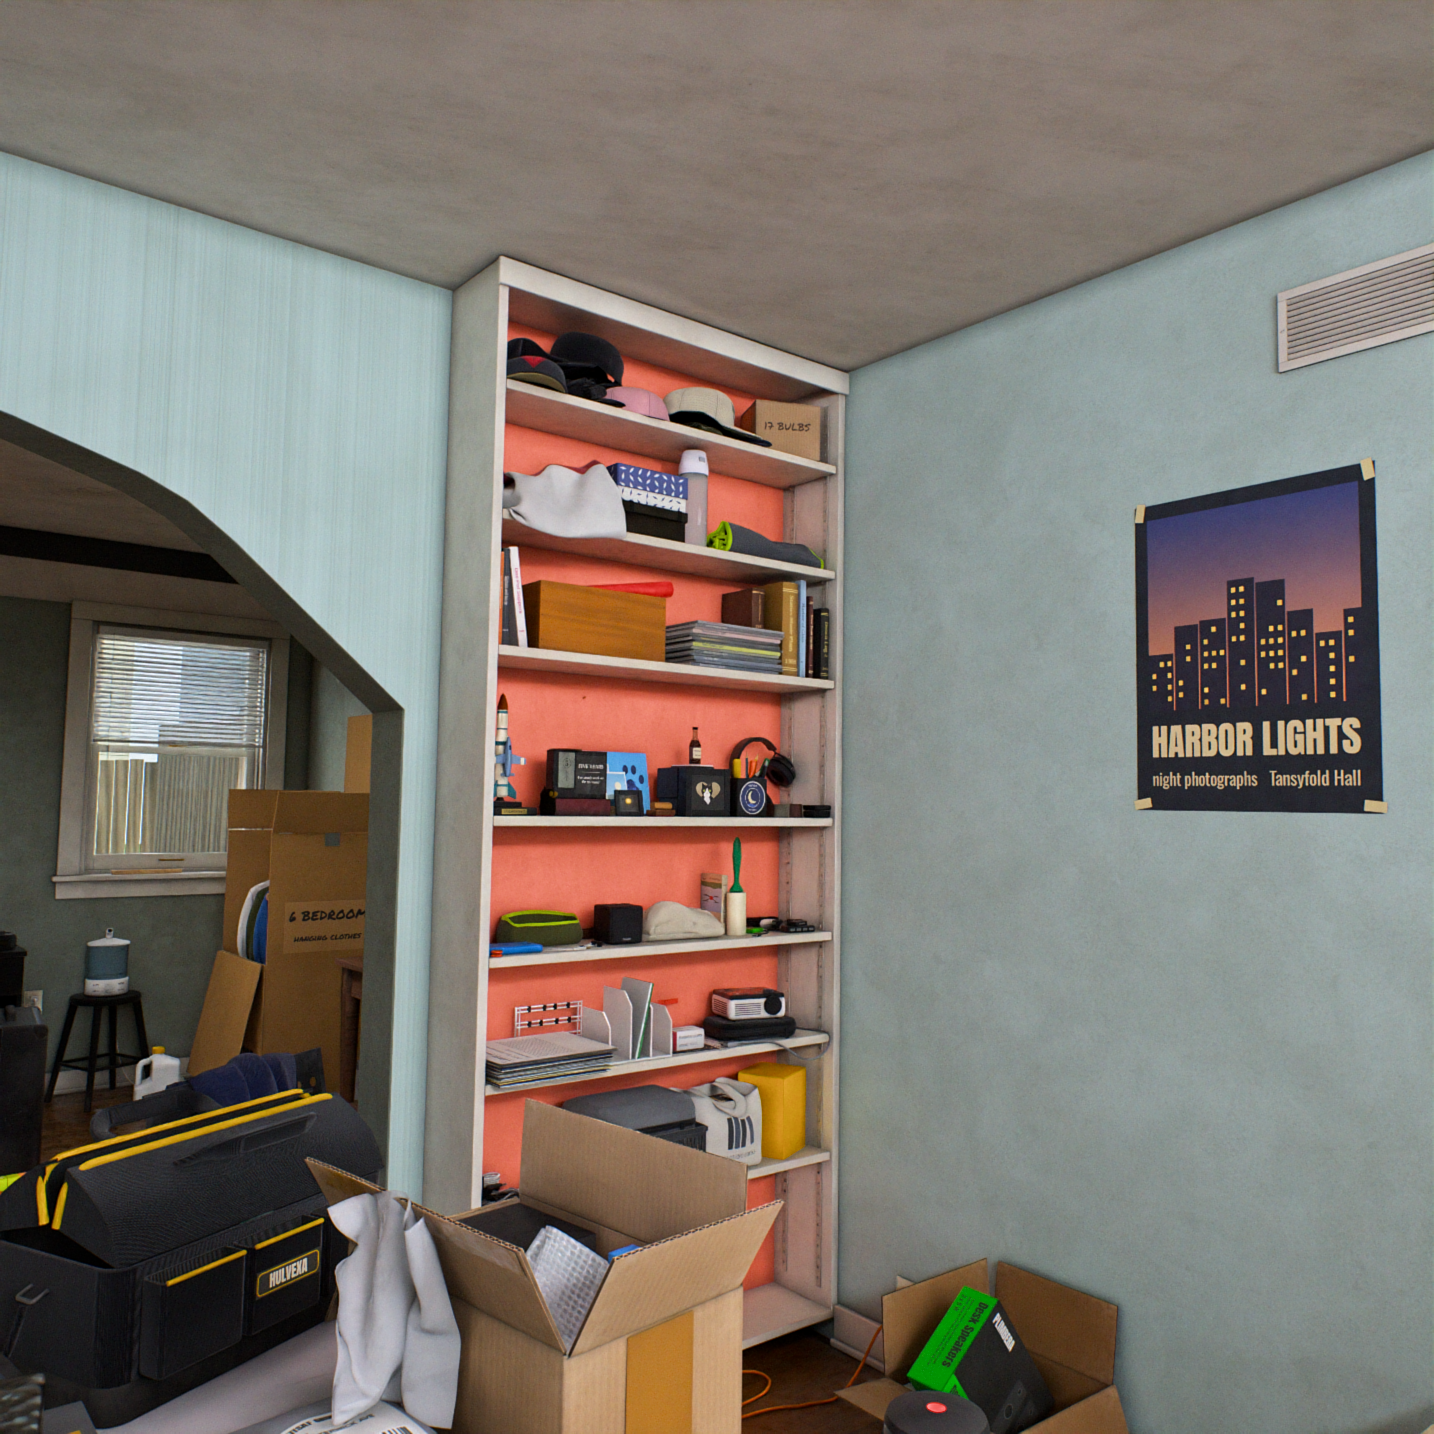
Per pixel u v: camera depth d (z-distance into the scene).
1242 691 2.201
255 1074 2.458
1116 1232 2.336
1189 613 2.292
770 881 3.115
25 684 5.182
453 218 2.291
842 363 3.010
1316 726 2.092
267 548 2.336
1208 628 2.260
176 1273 1.129
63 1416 0.903
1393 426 2.022
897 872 2.840
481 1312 0.929
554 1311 1.021
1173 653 2.314
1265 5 1.649
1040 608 2.564
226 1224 1.187
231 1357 1.186
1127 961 2.352
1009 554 2.637
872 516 2.975
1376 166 2.055
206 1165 1.213
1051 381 2.576
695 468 2.808
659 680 2.877
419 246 2.410
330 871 4.782
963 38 1.731
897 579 2.896
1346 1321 1.996
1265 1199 2.114
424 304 2.575
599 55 1.784
